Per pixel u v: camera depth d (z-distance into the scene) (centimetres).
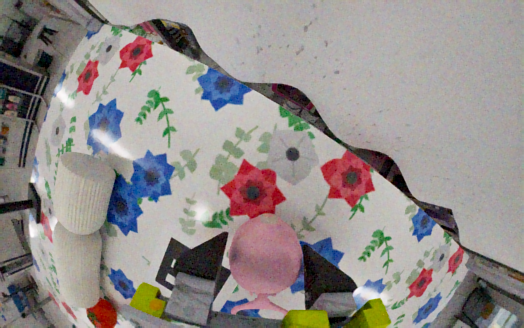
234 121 17.7
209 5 7.9
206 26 10.9
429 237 17.8
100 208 14.1
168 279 17.6
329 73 11.8
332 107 14.5
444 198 12.3
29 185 16.2
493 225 9.8
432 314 17.9
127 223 17.6
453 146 8.0
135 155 17.6
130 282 17.6
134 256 17.6
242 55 12.6
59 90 17.5
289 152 17.7
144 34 83.1
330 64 10.9
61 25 104.9
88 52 17.5
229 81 17.7
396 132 9.9
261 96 17.7
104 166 16.4
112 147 17.6
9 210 9.6
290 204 17.7
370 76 8.4
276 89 62.9
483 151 6.0
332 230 17.7
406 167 16.4
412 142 10.2
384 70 7.2
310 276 12.3
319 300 9.8
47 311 103.2
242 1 7.0
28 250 84.9
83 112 17.6
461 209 10.6
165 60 17.6
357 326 8.2
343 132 15.8
